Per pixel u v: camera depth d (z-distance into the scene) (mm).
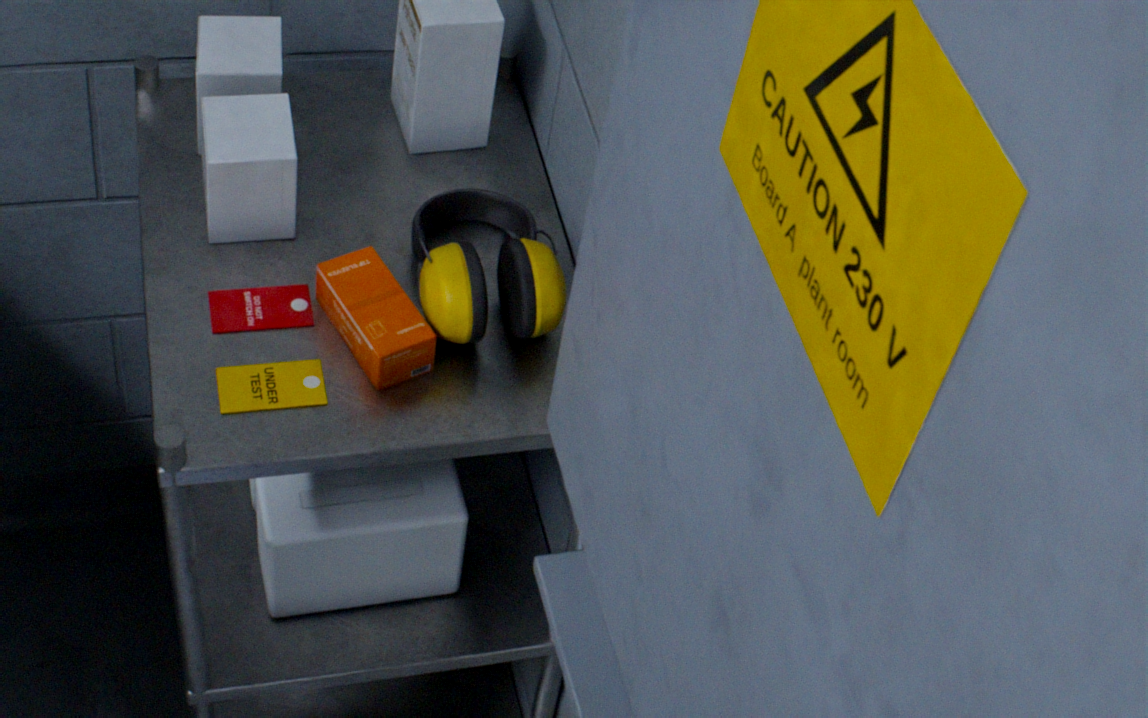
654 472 802
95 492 2036
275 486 1451
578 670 1006
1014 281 463
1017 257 460
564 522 1596
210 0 1558
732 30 657
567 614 1034
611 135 829
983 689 497
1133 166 404
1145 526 410
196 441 1205
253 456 1212
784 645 654
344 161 1475
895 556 549
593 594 1051
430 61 1433
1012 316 465
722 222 683
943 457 511
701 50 693
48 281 1744
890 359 540
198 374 1252
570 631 1025
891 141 528
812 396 606
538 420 1321
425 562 1520
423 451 1272
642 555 834
